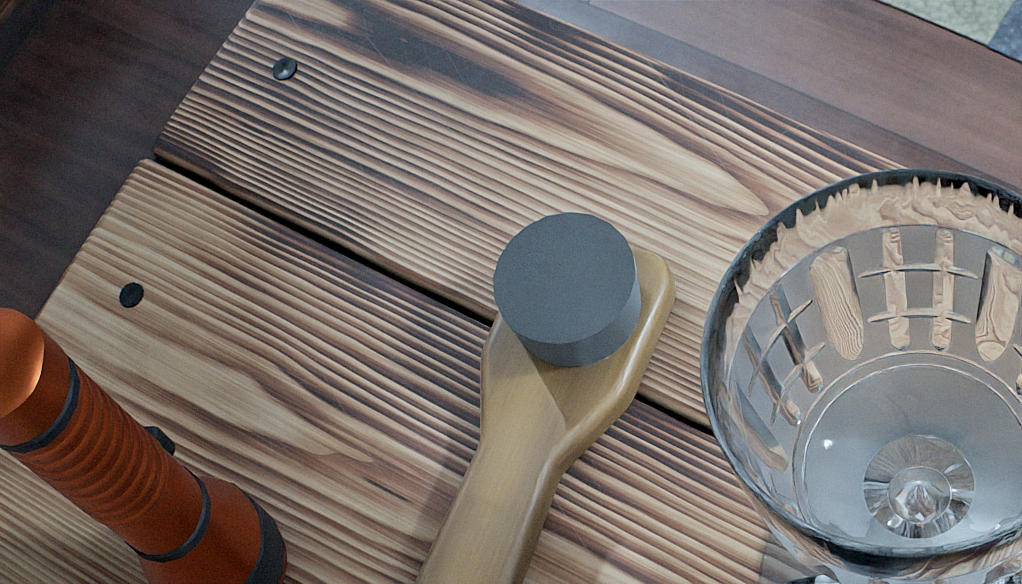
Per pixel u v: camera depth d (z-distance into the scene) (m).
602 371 0.514
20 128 1.461
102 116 1.461
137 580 0.514
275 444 0.525
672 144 0.552
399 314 0.537
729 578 0.510
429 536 0.516
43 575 0.515
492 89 0.560
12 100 1.470
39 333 0.369
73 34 1.489
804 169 0.549
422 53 0.565
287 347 0.535
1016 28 1.457
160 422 0.528
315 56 0.566
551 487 0.510
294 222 0.550
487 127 0.556
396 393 0.529
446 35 0.567
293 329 0.536
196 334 0.537
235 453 0.525
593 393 0.512
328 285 0.540
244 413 0.528
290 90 0.563
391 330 0.535
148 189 0.553
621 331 0.508
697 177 0.549
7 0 1.438
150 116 1.458
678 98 0.557
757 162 0.550
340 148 0.555
